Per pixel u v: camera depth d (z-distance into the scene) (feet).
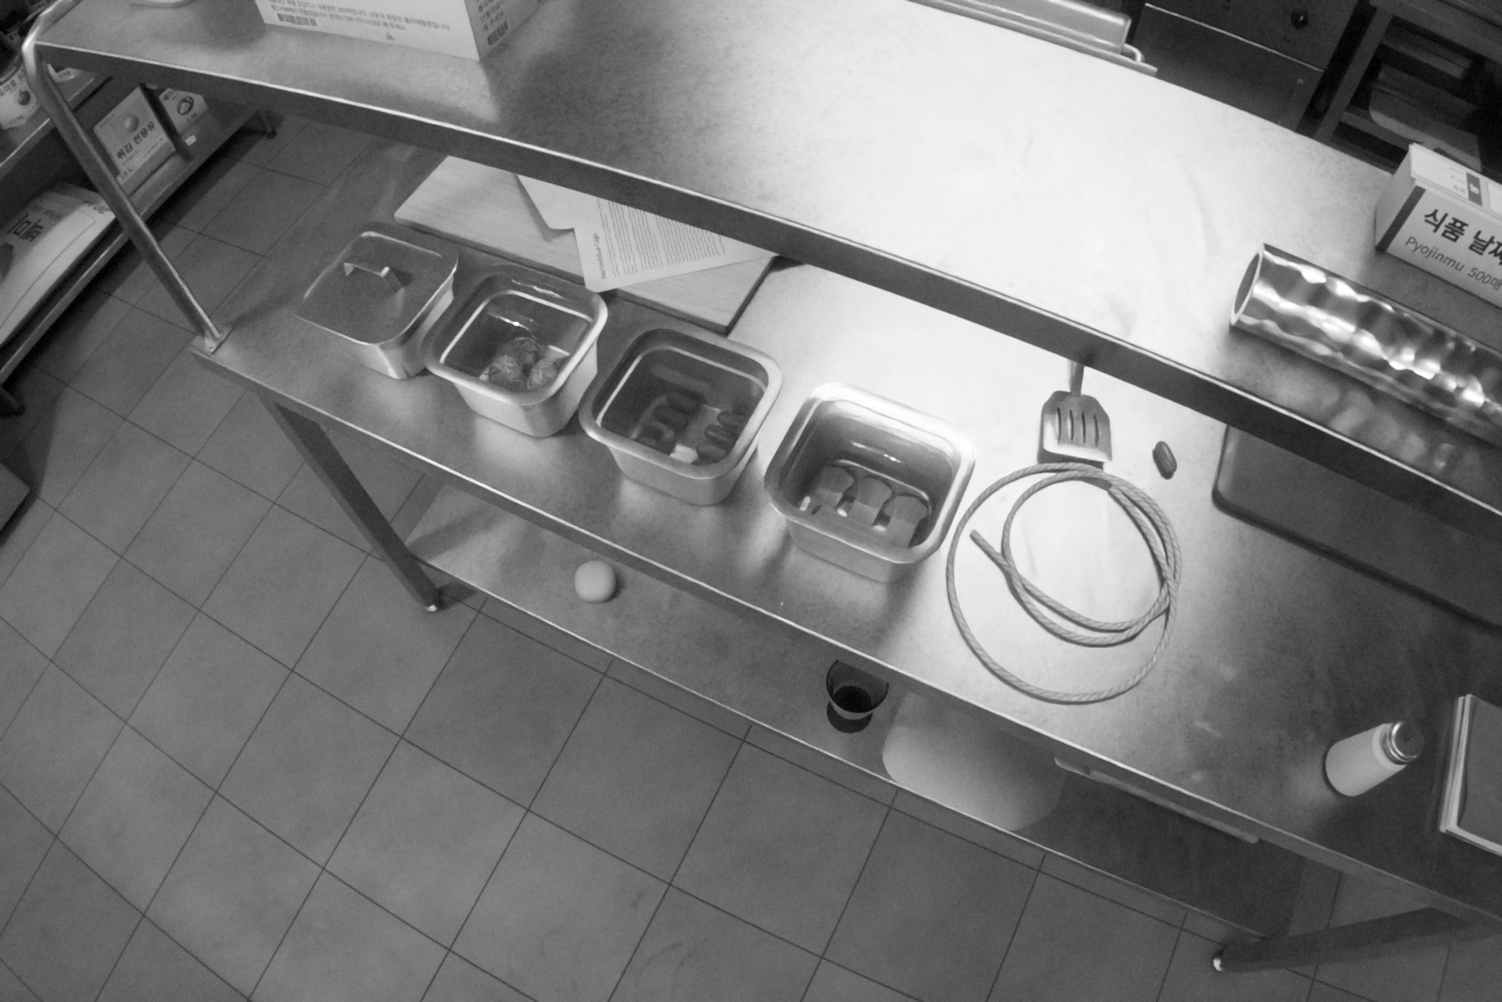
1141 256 1.616
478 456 3.284
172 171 7.860
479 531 5.683
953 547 3.033
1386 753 2.348
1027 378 3.375
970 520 3.104
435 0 1.845
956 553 3.049
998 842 5.330
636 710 5.800
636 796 5.543
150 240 3.075
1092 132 1.786
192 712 5.831
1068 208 1.676
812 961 5.050
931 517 3.108
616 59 1.935
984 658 2.854
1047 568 3.012
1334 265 1.610
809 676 5.190
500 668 5.952
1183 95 1.857
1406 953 4.782
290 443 6.850
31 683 5.935
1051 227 1.651
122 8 2.288
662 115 1.829
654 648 5.295
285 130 8.769
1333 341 1.400
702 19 2.002
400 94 1.919
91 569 6.381
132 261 7.983
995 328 1.645
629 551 3.090
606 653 5.332
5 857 5.306
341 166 8.400
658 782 5.581
